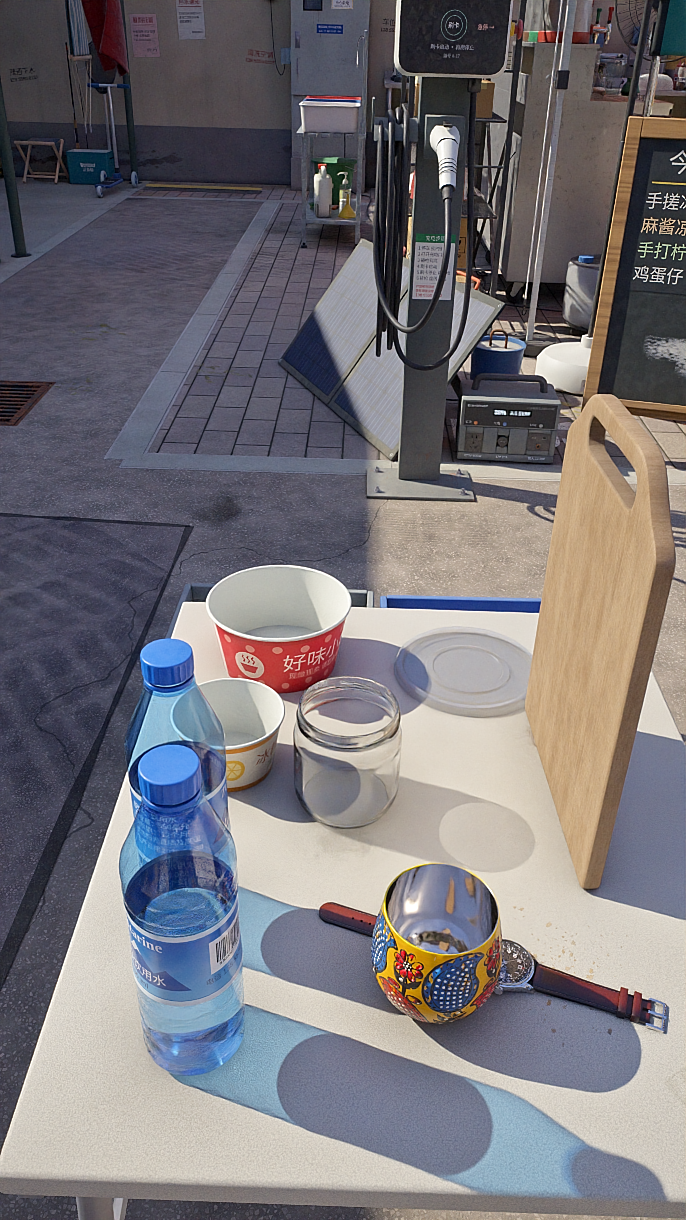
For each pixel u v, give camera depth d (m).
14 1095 1.129
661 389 2.792
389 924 0.569
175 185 7.551
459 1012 0.573
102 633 1.992
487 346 3.329
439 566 2.282
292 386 3.414
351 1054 0.585
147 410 3.155
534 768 0.819
